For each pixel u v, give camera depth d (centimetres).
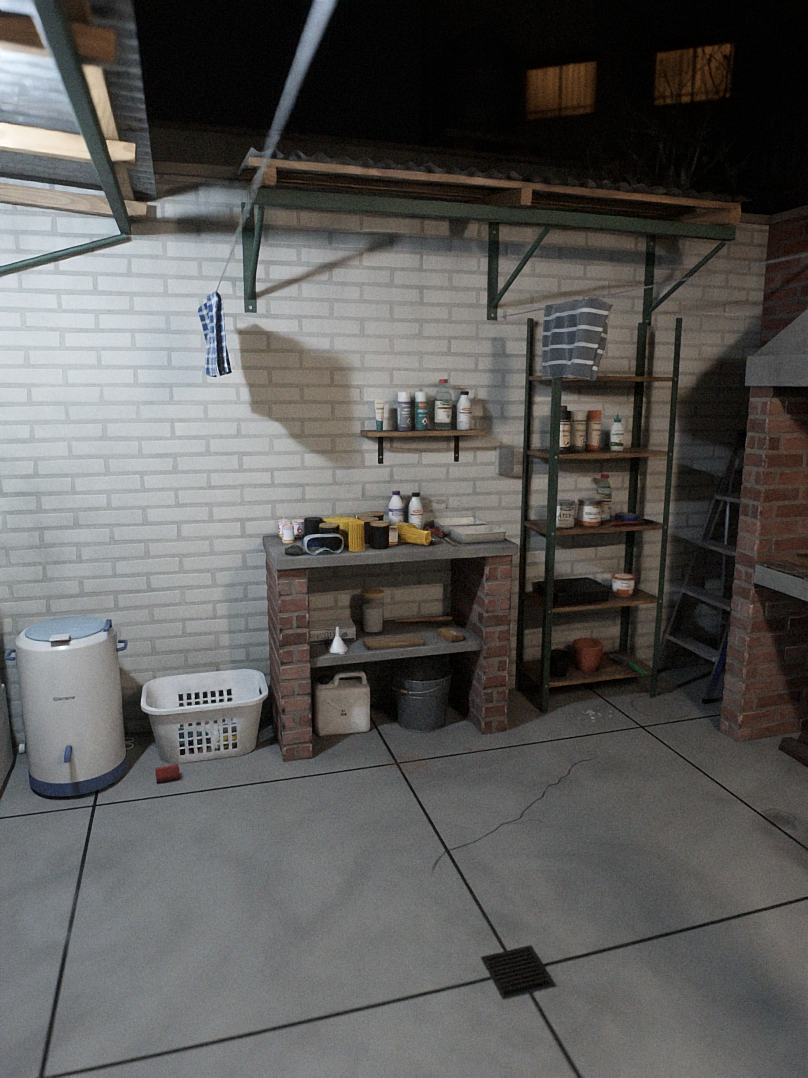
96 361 288.9
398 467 332.7
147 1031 170.4
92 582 303.5
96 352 288.5
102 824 253.0
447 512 343.5
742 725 312.7
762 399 290.8
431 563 345.7
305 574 285.3
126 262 285.7
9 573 293.6
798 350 272.5
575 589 356.1
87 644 261.9
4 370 280.1
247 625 325.8
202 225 291.0
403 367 325.1
